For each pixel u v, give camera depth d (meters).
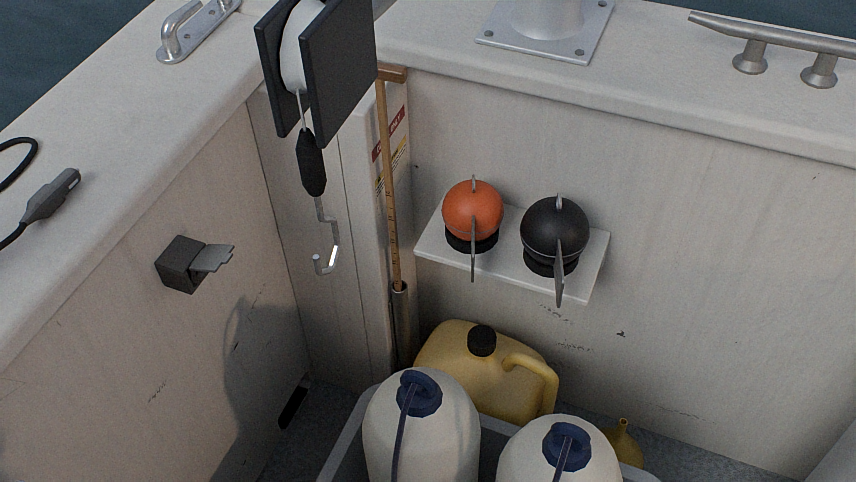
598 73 0.936
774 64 0.939
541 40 0.971
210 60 0.973
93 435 0.912
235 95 0.944
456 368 1.272
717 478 1.396
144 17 1.044
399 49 0.994
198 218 0.996
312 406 1.515
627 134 0.986
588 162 1.045
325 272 0.522
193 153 0.895
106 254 0.799
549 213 1.011
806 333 1.116
